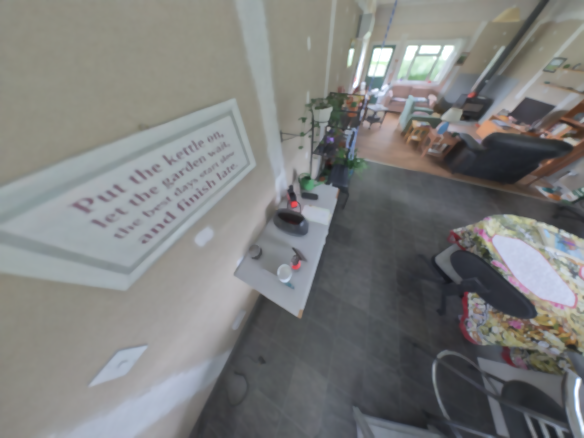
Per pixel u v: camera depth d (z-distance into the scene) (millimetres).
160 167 363
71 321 289
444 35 4021
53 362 276
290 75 831
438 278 1370
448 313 1263
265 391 987
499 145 2003
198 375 787
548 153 1837
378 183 2514
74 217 256
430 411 908
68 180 239
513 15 2282
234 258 815
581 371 511
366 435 705
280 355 1111
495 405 884
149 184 351
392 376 1021
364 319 1254
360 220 1985
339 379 1019
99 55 239
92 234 283
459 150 2554
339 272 1529
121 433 447
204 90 419
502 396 624
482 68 4115
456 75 4431
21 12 172
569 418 427
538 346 749
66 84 218
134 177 321
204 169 481
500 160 2149
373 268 1548
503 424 822
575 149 2120
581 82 2351
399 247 1704
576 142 2122
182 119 373
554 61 2812
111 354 371
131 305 389
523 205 2097
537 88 3016
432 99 4483
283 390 989
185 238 493
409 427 807
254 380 1023
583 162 2117
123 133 292
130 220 335
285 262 877
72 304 285
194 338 674
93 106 248
